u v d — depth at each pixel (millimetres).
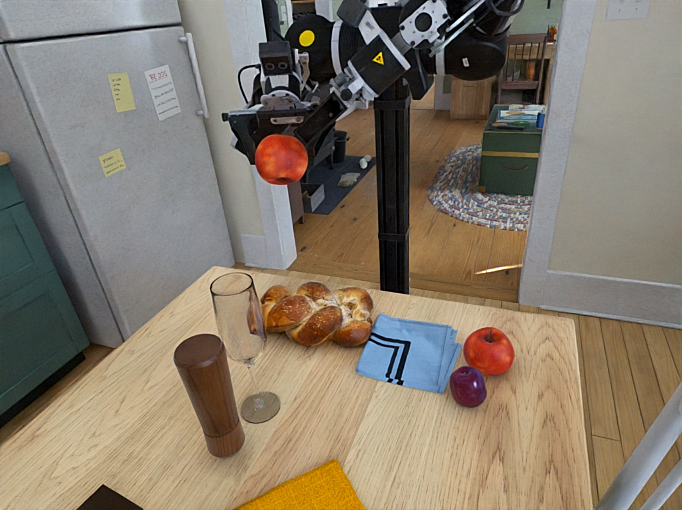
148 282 1881
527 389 647
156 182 1854
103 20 1537
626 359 1711
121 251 1729
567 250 1871
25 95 1370
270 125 800
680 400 534
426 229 2774
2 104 1423
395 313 824
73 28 1441
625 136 1594
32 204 1623
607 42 1479
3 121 1460
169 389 695
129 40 1646
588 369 1680
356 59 540
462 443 577
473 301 2097
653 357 1710
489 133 2967
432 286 2222
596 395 1572
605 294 1887
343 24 825
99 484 561
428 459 560
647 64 1471
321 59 836
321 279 2353
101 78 1557
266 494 522
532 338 741
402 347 736
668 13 1390
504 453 561
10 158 1539
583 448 559
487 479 532
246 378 705
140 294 1847
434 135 4617
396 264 1041
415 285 2239
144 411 660
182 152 1975
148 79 1747
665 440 562
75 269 1729
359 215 3023
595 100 1572
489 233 2673
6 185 1467
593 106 1583
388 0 6809
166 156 1889
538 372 674
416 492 524
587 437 1428
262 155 591
